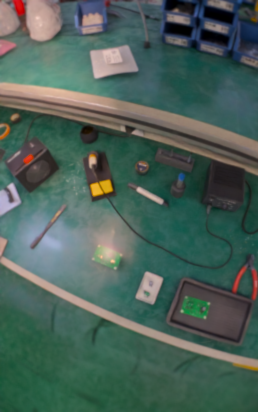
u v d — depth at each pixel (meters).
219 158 0.716
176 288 0.579
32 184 0.699
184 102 0.383
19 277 1.396
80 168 0.749
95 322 1.264
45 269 0.621
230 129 0.353
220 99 0.384
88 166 0.742
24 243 0.656
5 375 1.122
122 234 0.649
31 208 0.701
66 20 0.586
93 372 1.137
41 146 0.651
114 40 0.494
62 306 1.311
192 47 0.462
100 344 1.208
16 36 0.577
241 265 0.587
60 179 0.737
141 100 0.390
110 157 0.758
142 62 0.442
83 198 0.703
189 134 0.400
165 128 0.411
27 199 0.716
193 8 0.427
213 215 0.653
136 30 0.514
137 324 0.548
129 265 0.613
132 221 0.663
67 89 0.419
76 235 0.657
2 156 0.795
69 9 0.636
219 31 0.389
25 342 1.220
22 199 0.717
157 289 0.579
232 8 0.324
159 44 0.477
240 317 0.527
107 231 0.656
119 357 1.170
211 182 0.614
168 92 0.396
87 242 0.646
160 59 0.445
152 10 0.580
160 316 0.552
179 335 0.528
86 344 1.211
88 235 0.654
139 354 1.171
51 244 0.650
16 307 1.315
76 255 0.633
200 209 0.664
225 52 0.424
